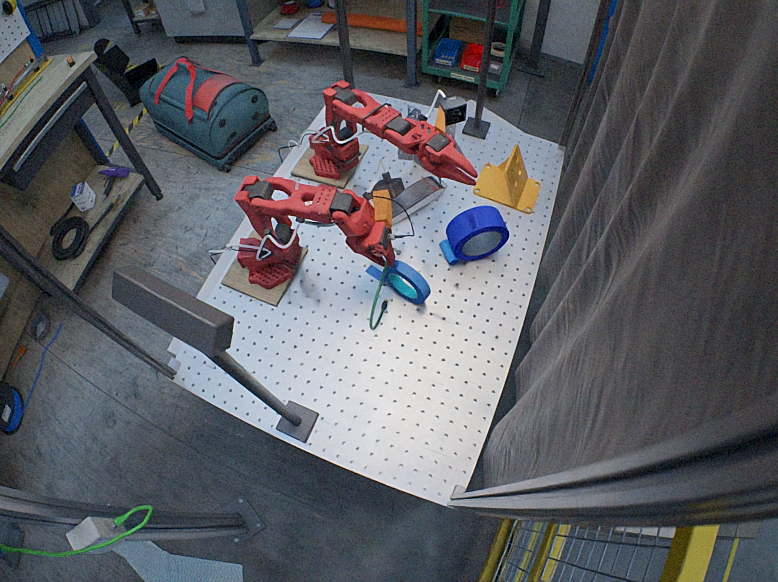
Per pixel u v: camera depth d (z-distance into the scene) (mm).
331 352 823
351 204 668
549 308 707
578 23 2063
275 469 1390
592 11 1953
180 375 804
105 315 1670
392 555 1249
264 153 2046
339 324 848
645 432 202
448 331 835
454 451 732
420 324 844
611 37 664
